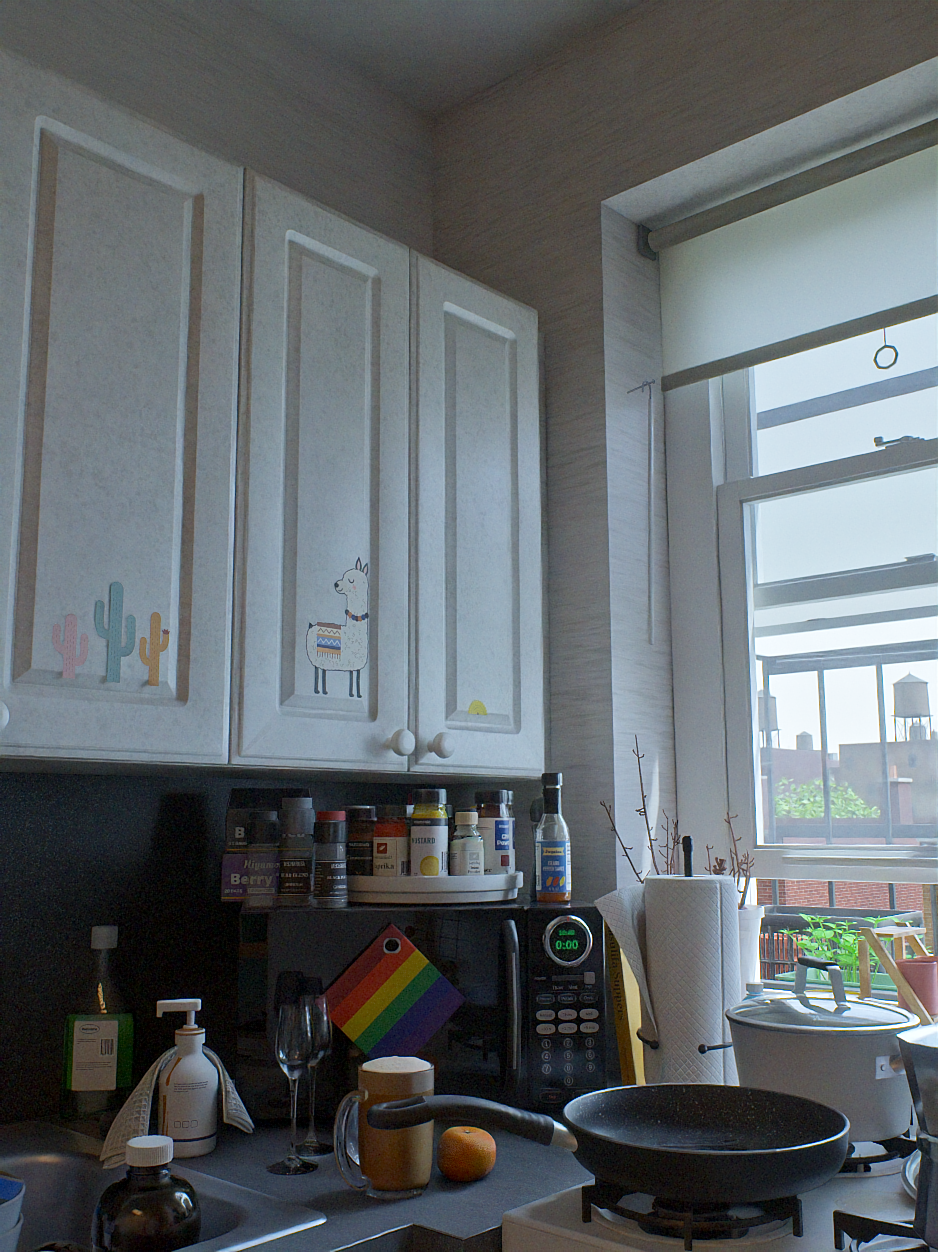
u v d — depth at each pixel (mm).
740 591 1924
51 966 1528
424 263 1732
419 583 1651
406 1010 1444
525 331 1895
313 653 1494
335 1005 1432
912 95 1693
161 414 1365
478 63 2125
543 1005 1490
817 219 1854
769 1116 1192
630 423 1973
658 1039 1442
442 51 2091
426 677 1641
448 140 2251
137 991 1615
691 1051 1424
